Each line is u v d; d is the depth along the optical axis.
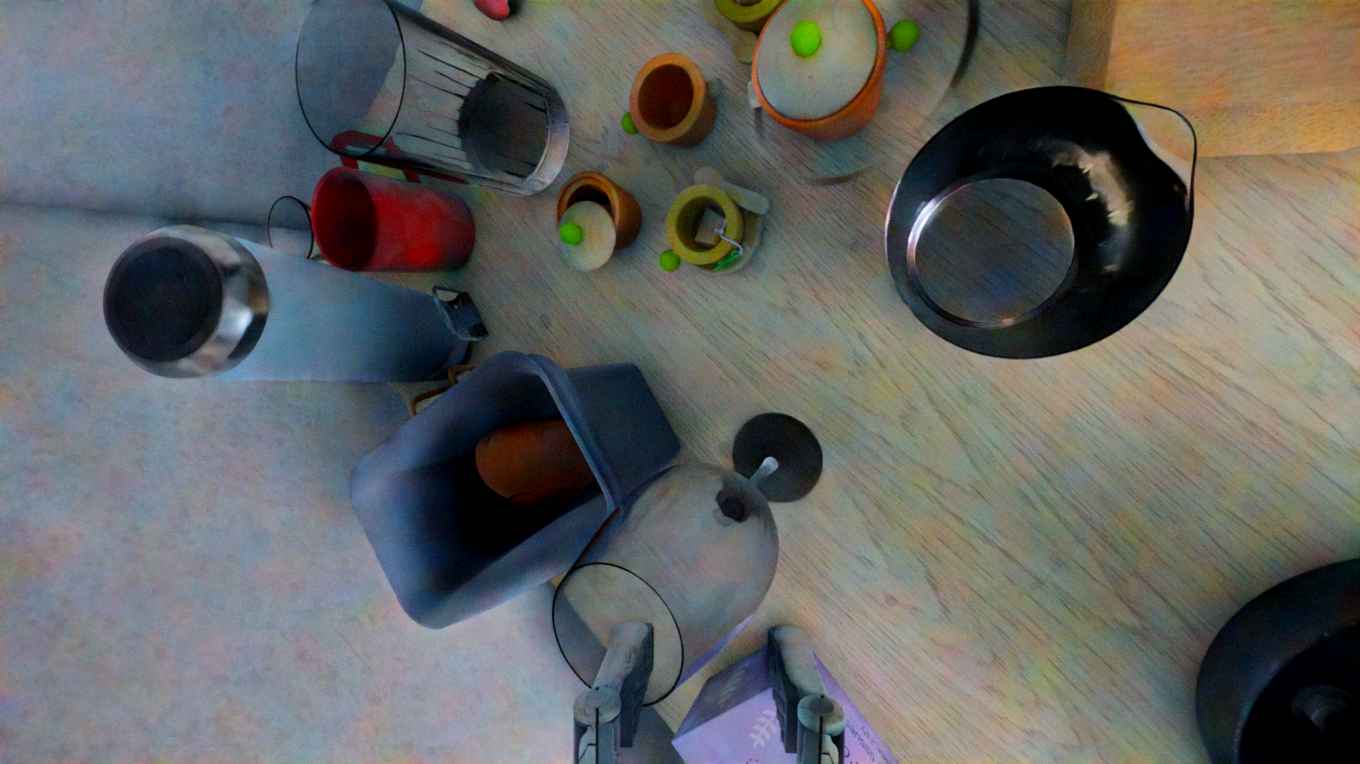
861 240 0.360
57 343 0.415
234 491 0.418
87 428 0.387
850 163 0.356
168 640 0.333
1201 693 0.313
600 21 0.412
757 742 0.365
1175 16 0.203
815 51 0.276
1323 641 0.259
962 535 0.361
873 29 0.277
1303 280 0.278
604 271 0.442
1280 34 0.193
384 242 0.411
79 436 0.380
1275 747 0.272
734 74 0.378
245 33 0.505
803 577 0.410
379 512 0.395
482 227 0.486
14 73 0.420
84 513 0.352
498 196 0.474
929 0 0.326
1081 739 0.350
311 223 0.431
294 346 0.309
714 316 0.409
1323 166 0.269
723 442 0.421
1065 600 0.342
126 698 0.305
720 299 0.405
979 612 0.364
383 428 0.548
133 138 0.502
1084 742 0.349
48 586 0.317
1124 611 0.330
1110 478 0.323
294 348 0.309
